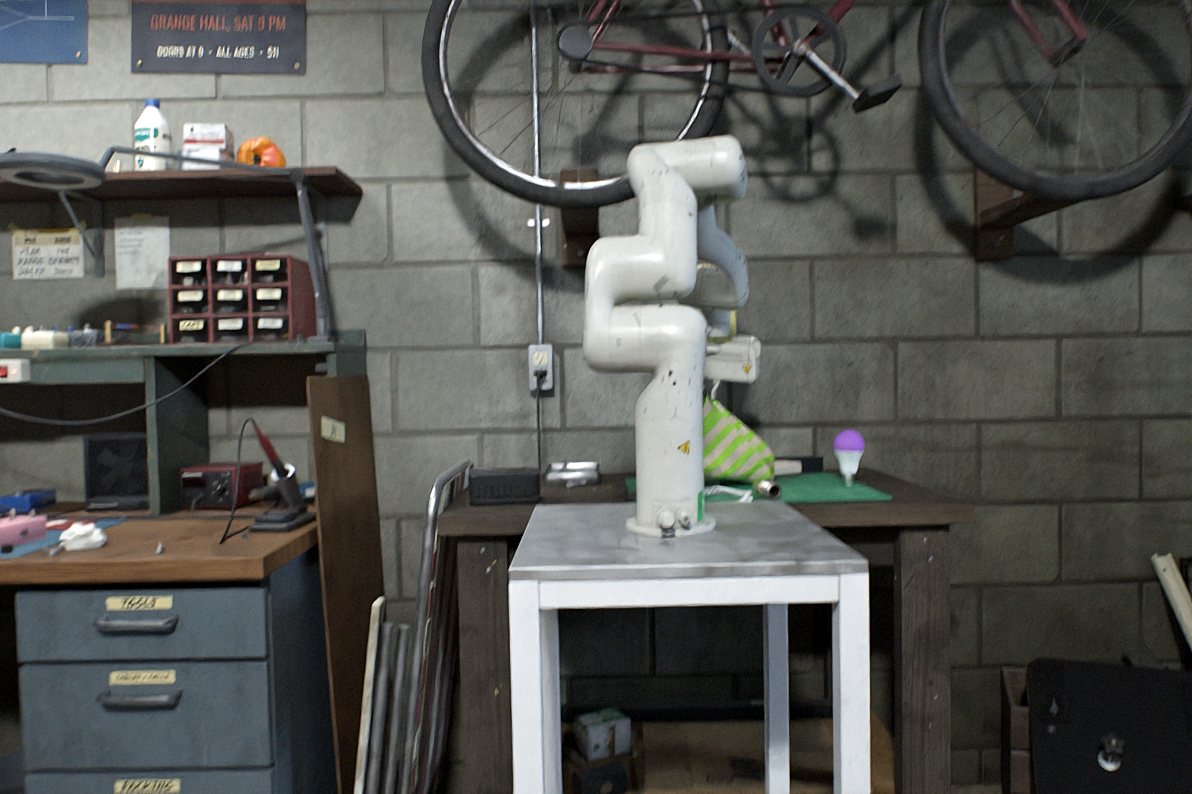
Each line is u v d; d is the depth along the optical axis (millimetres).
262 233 1975
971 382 2002
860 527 1521
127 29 1959
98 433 1853
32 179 1457
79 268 1968
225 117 1967
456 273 1982
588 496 1630
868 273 1992
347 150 1972
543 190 1614
